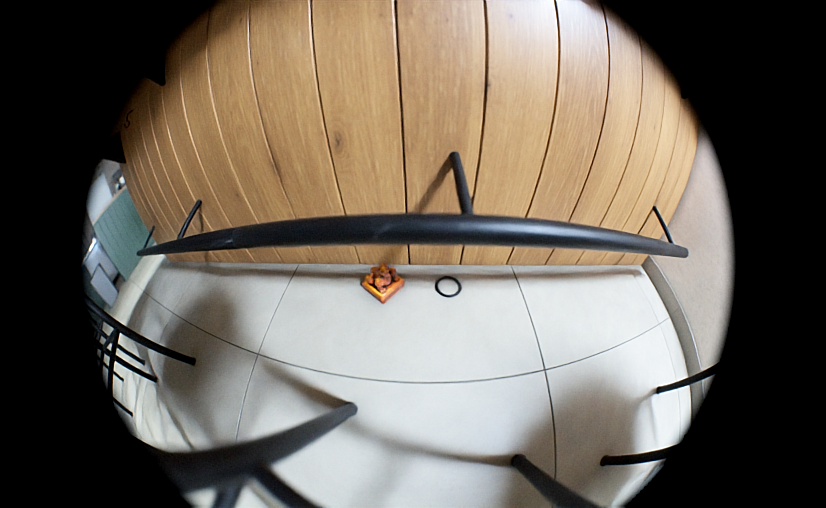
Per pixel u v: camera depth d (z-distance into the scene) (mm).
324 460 176
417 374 292
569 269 436
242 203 344
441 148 271
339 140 263
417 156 283
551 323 332
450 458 184
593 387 209
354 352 323
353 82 193
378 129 251
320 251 455
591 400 192
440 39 139
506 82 175
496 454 176
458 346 324
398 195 339
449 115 230
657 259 317
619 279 385
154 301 359
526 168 275
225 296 411
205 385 218
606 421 144
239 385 245
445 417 235
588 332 297
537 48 115
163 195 273
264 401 234
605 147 197
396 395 267
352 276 458
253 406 221
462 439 205
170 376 185
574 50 87
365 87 200
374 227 199
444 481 154
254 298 410
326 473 158
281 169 294
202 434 126
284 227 207
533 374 265
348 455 188
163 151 169
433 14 106
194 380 214
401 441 210
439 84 195
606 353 248
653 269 336
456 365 299
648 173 183
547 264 448
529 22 80
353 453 192
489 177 299
